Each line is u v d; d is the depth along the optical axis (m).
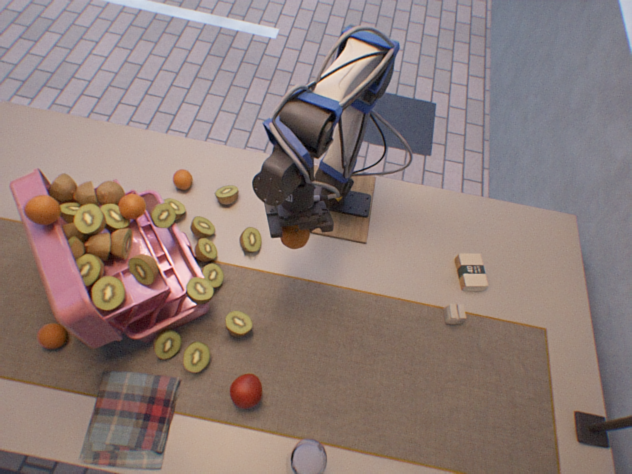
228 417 0.869
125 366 0.901
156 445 0.824
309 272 1.044
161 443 0.825
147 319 0.950
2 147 1.148
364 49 0.740
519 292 1.067
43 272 0.716
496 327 1.015
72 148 1.166
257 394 0.850
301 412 0.886
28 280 0.974
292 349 0.948
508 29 2.473
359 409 0.898
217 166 1.178
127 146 1.185
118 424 0.840
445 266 1.085
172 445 0.837
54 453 0.815
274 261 1.051
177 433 0.848
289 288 1.018
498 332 1.009
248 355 0.933
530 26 2.130
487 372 0.960
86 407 0.858
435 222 1.149
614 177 1.201
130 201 0.841
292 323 0.977
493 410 0.921
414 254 1.094
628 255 1.076
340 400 0.904
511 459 0.877
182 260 1.027
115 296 0.784
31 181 0.797
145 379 0.878
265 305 0.992
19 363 0.887
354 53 0.731
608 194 1.210
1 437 0.821
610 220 1.176
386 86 0.854
